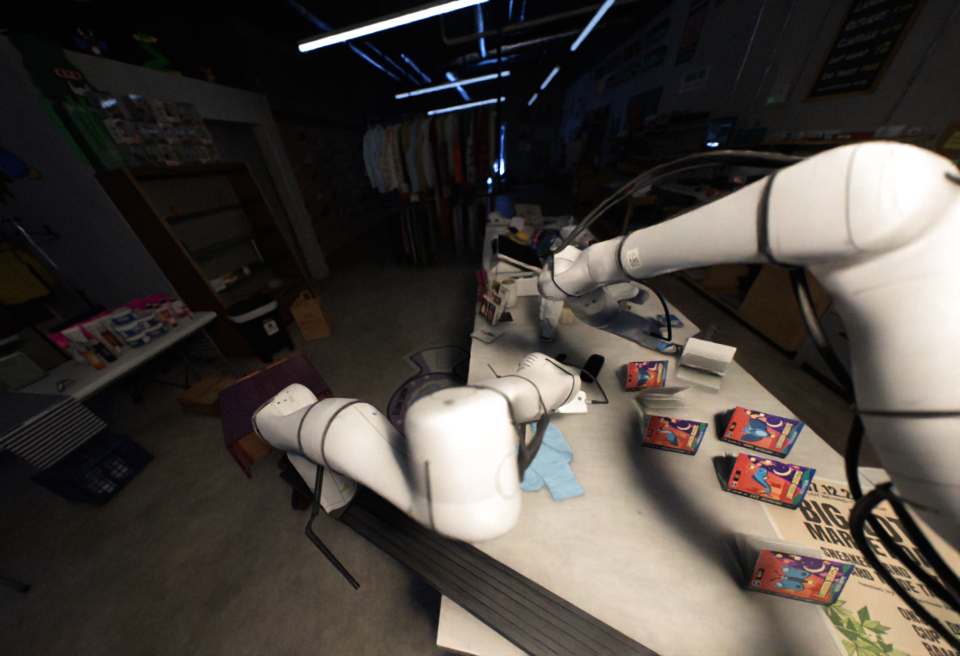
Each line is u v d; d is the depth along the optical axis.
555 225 2.611
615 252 0.389
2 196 2.441
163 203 2.623
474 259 4.840
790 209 0.229
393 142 3.747
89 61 2.159
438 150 3.640
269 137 3.877
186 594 1.323
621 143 5.589
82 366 1.835
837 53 2.062
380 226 8.638
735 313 2.429
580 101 8.308
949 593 0.227
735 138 2.769
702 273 3.053
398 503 0.240
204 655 1.140
